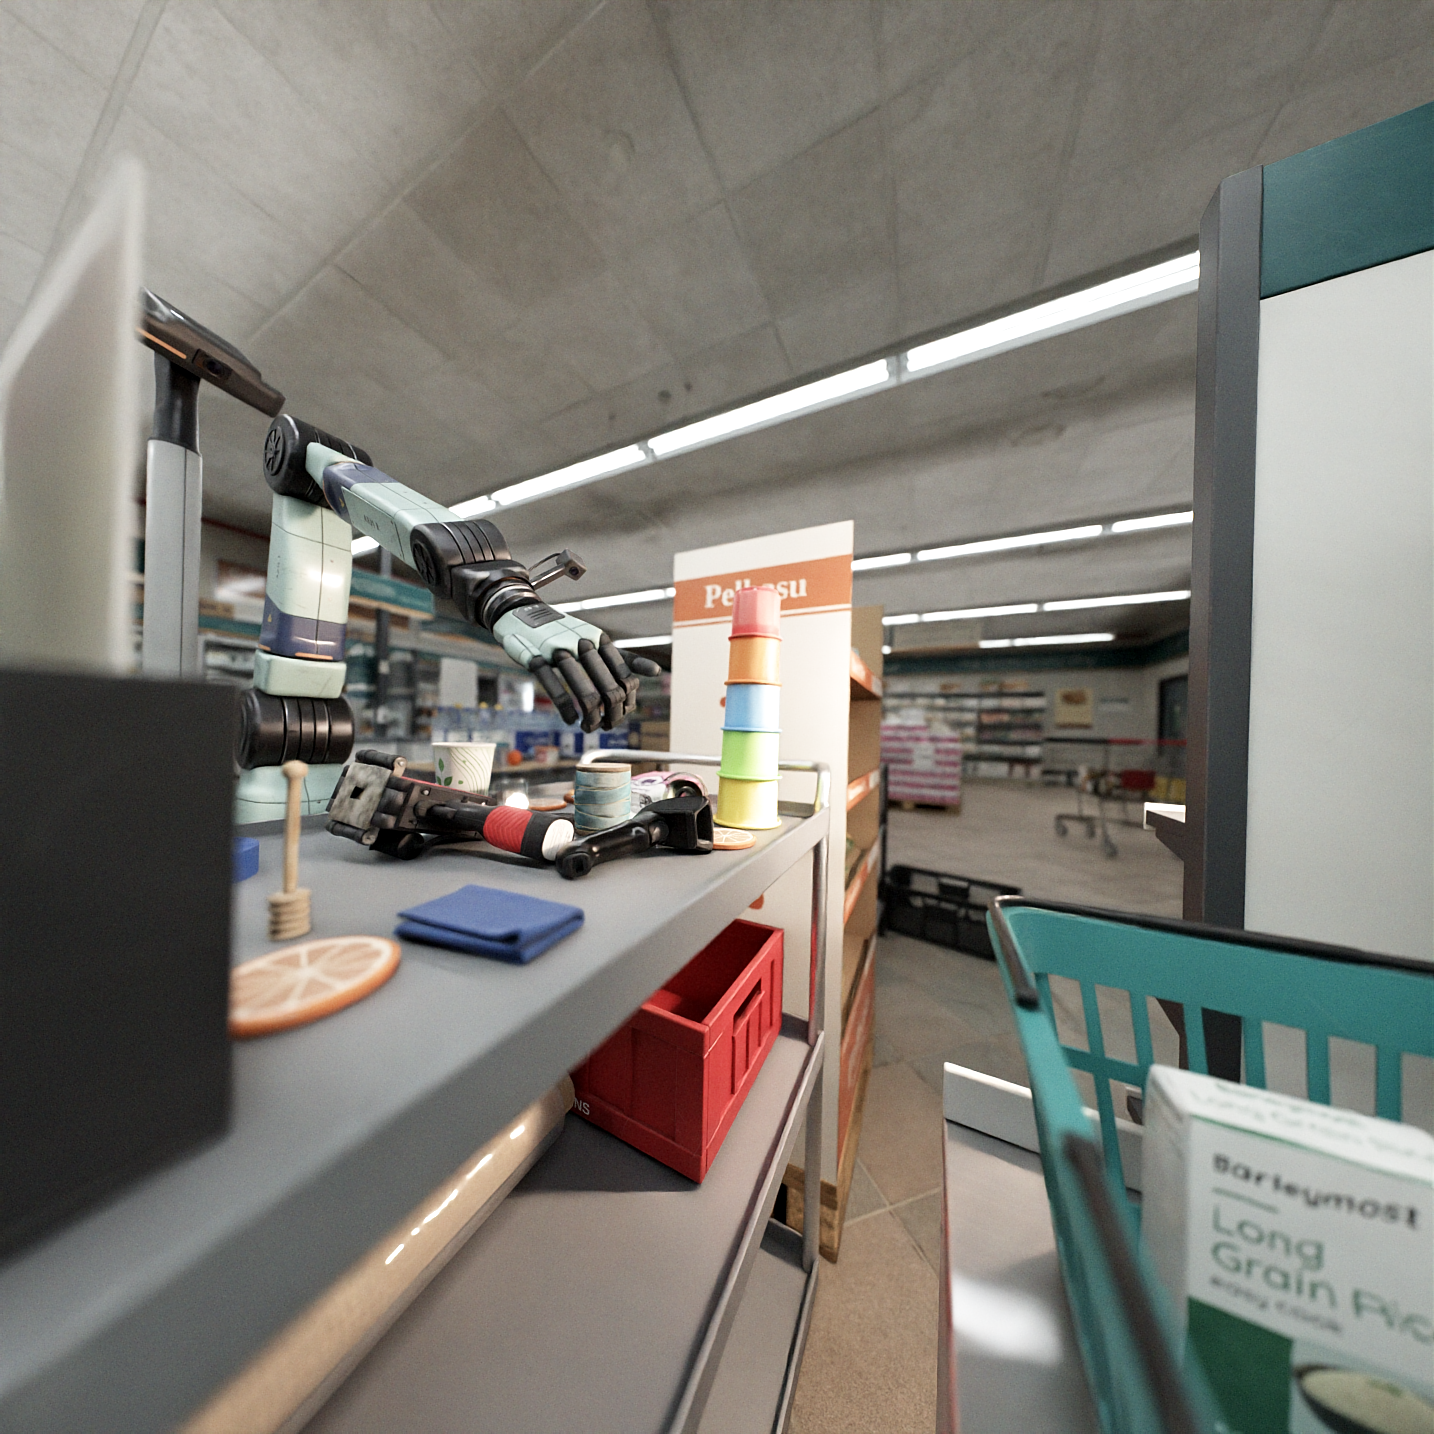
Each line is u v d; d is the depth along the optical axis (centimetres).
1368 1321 20.8
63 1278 10.5
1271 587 41.7
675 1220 43.3
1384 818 38.4
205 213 188.1
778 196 177.1
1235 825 42.2
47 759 11.1
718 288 214.7
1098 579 591.2
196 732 13.4
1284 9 129.1
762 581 89.7
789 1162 85.8
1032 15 131.5
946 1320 30.2
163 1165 13.0
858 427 309.5
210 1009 13.8
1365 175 39.2
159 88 151.0
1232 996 30.8
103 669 11.9
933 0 129.1
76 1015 11.6
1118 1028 149.8
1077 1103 17.5
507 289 217.8
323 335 246.2
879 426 308.0
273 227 192.9
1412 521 37.9
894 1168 99.5
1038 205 178.5
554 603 681.9
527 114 155.2
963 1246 32.0
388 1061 17.5
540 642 37.6
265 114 156.8
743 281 211.0
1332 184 40.1
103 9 134.4
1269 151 160.1
